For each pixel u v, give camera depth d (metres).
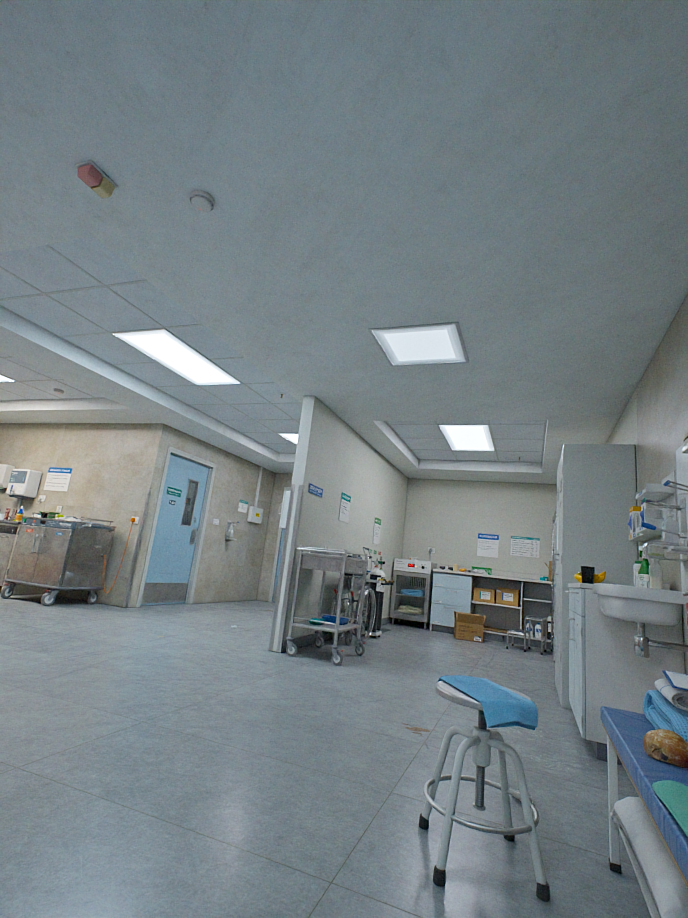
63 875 1.197
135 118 1.864
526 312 2.869
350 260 2.564
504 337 3.188
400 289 2.776
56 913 1.079
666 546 2.262
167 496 6.657
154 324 3.915
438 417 4.949
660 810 0.885
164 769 1.799
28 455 7.213
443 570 7.174
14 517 6.473
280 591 4.327
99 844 1.328
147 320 3.859
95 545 5.909
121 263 3.110
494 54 1.498
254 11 1.457
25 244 2.766
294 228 2.367
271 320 3.310
